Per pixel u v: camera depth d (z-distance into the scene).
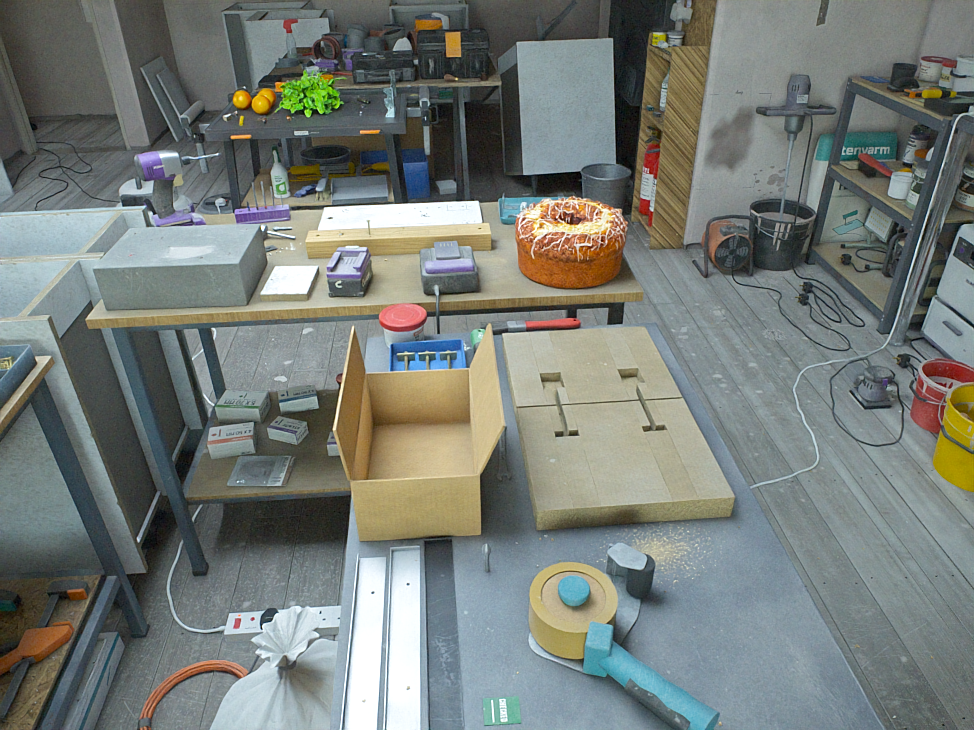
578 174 4.771
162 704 1.655
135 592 1.926
